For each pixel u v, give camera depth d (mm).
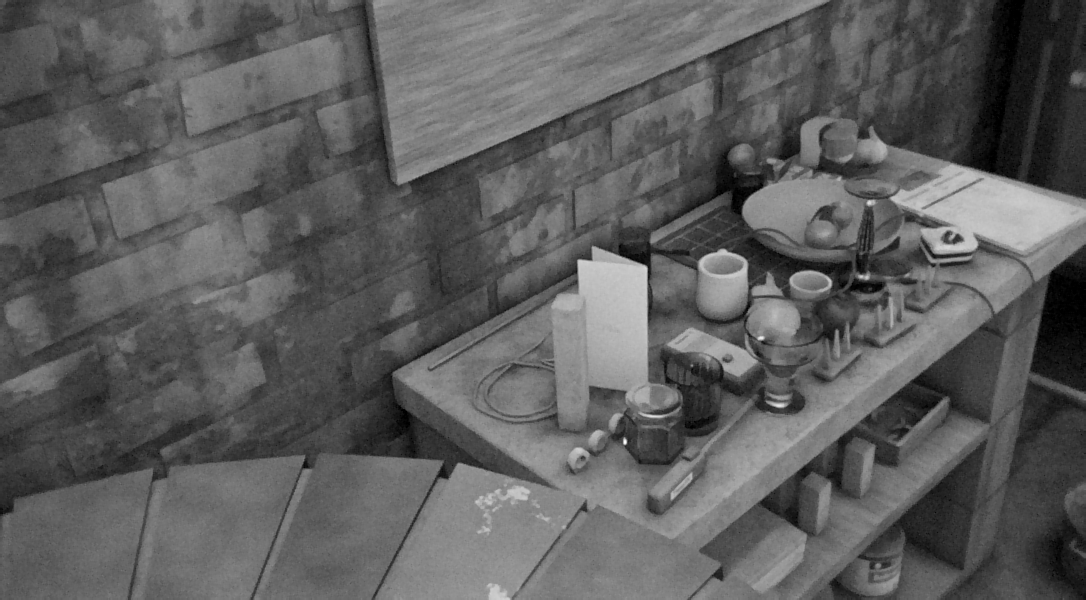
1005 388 2146
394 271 1630
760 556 1802
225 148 1368
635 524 1095
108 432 1392
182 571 1086
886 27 2353
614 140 1870
